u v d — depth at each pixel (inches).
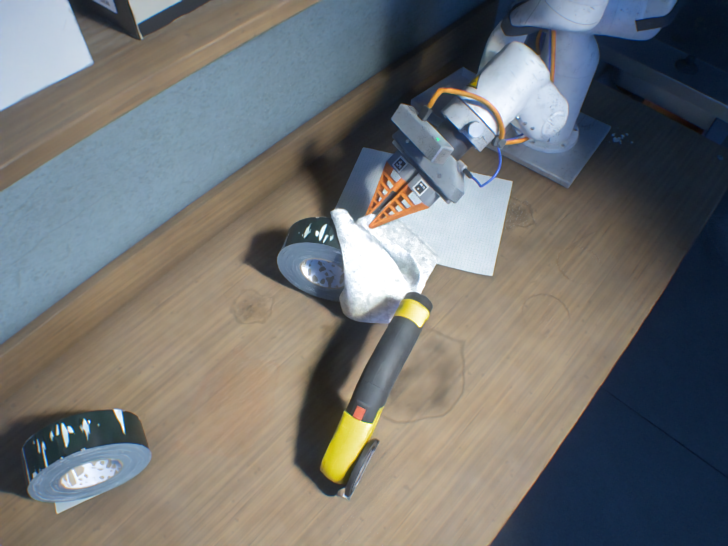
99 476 25.49
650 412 64.38
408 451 27.76
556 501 58.74
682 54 46.30
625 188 38.07
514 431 28.33
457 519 25.89
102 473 25.57
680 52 46.47
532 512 58.11
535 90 26.61
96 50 16.88
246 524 25.71
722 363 67.95
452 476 27.05
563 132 38.44
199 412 28.84
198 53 16.89
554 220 36.35
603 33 31.97
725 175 38.98
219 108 30.37
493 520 25.85
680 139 41.09
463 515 25.99
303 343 31.18
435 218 36.34
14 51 14.49
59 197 25.56
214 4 18.33
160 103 27.06
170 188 31.02
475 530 25.60
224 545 25.16
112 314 32.02
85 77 16.08
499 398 29.36
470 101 26.85
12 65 14.69
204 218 33.61
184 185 31.76
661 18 29.75
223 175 33.89
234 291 33.11
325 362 30.53
